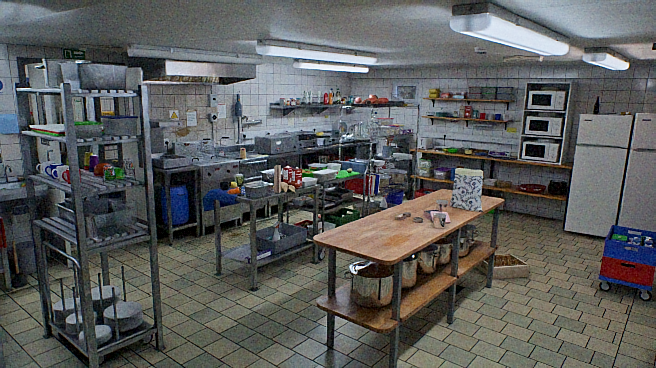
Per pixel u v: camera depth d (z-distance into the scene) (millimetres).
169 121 5146
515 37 2231
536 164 6209
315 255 4762
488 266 4228
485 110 7033
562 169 6465
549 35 2656
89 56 4862
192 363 3019
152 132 5459
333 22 2553
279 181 4201
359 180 5643
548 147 6151
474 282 4378
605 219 5667
